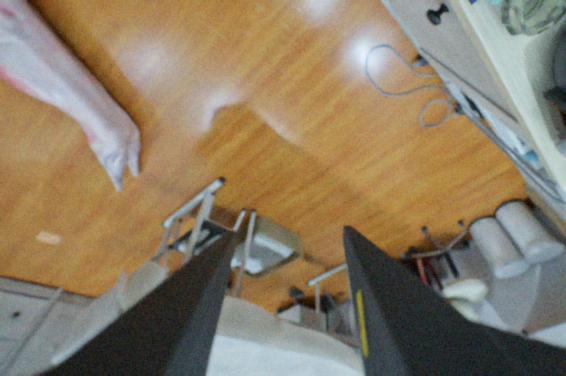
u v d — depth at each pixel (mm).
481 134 1557
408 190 1789
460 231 2179
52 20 975
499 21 294
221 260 65
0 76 891
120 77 1126
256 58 1143
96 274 1967
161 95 1194
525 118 384
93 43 1036
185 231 1784
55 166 1358
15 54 864
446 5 413
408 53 1206
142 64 1104
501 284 1950
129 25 1013
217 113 1280
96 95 1054
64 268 1879
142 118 1252
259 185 1603
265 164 1508
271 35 1093
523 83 347
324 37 1122
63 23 985
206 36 1067
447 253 2066
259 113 1306
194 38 1067
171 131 1311
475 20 290
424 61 1181
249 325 1133
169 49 1081
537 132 403
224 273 68
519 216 1876
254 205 1706
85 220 1616
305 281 2395
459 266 2217
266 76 1196
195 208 1661
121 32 1024
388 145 1527
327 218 1874
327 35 1118
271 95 1255
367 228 2004
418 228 2082
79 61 1025
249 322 1140
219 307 64
